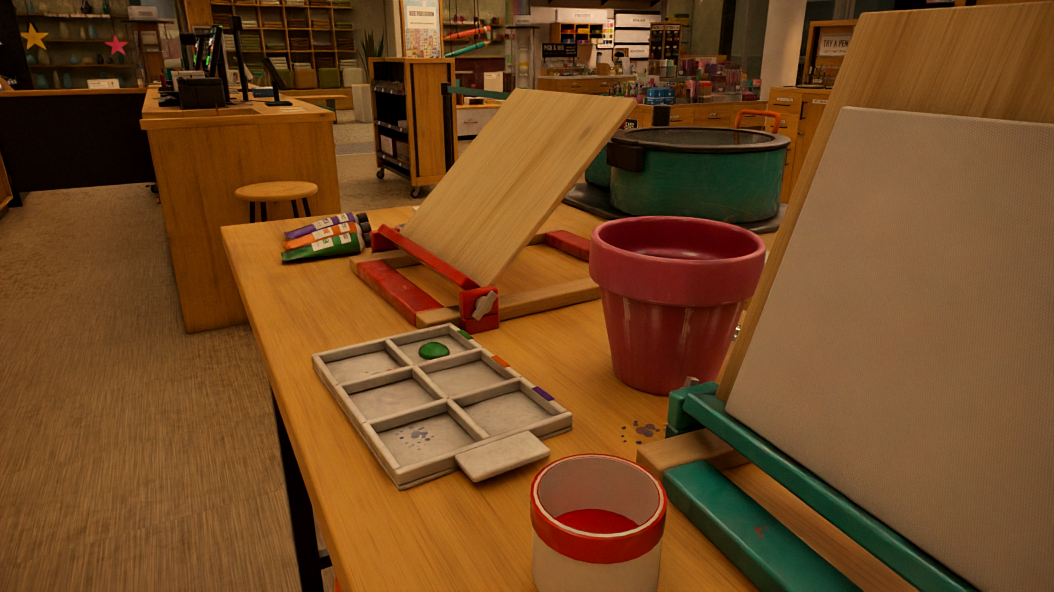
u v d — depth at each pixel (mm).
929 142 333
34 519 1746
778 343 395
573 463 367
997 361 290
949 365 307
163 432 2144
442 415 509
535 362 604
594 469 370
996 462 284
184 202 2728
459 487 431
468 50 9130
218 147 2725
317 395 547
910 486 314
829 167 383
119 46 7326
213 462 1986
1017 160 296
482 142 873
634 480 361
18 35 6472
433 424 497
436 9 7017
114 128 5289
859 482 337
